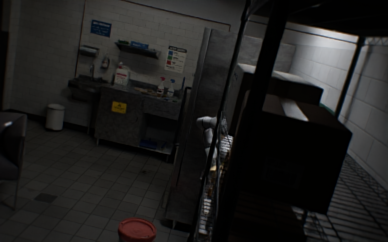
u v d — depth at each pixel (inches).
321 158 32.83
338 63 78.30
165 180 189.97
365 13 35.98
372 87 58.99
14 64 229.57
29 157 182.57
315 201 33.68
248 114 21.23
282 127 32.82
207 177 72.63
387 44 57.42
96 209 149.09
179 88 222.90
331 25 55.47
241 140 21.64
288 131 32.76
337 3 33.65
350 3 31.23
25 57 227.97
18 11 221.07
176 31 215.91
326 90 81.89
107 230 136.79
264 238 41.93
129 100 206.26
